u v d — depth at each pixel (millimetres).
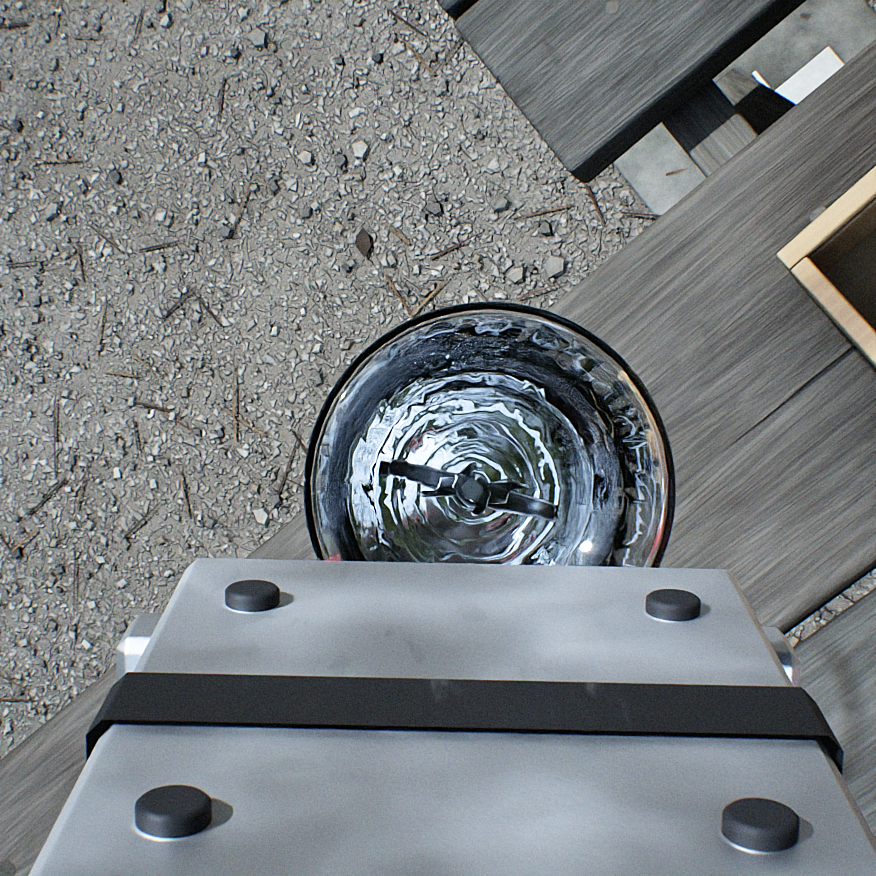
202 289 1490
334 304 1445
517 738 143
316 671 157
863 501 555
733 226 576
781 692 152
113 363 1517
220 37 1500
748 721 145
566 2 928
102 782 133
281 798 130
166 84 1517
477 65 1414
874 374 557
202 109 1502
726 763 139
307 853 122
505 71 938
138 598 1493
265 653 161
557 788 133
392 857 121
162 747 139
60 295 1541
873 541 553
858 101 564
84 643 1505
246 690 150
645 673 158
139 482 1500
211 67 1502
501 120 1403
